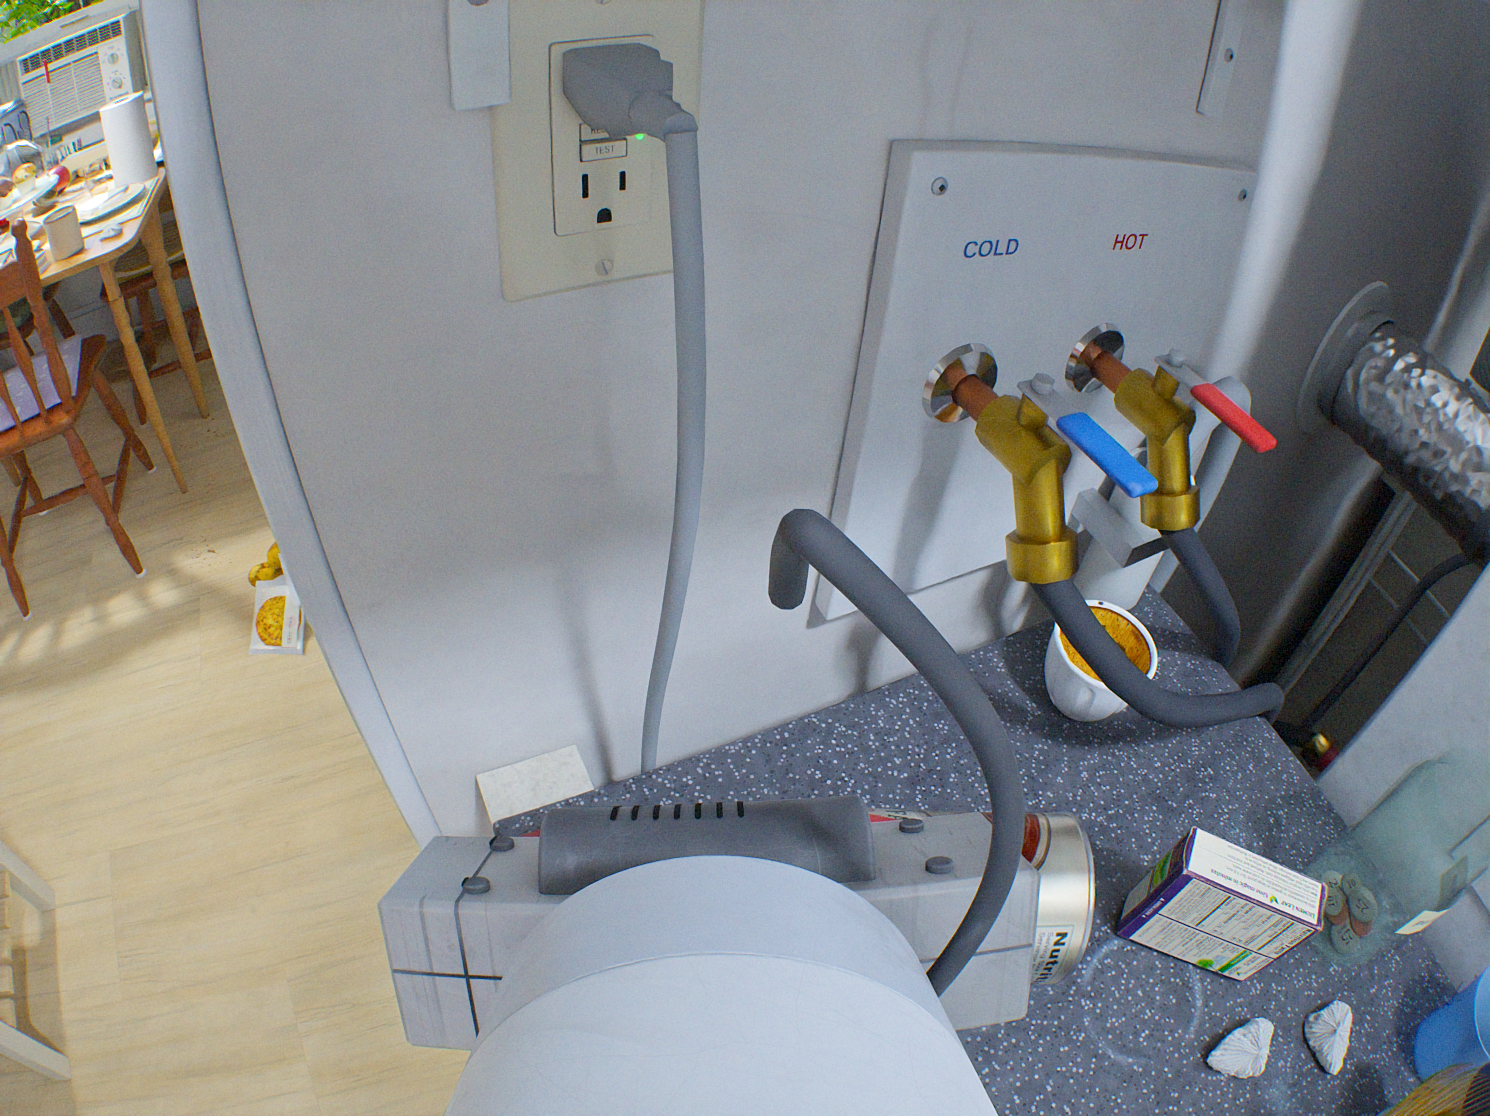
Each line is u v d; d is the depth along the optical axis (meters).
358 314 0.256
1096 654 0.360
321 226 0.229
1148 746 0.451
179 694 1.471
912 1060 0.081
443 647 0.378
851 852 0.167
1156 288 0.394
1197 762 0.442
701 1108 0.066
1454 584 0.795
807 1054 0.076
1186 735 0.456
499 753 0.451
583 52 0.212
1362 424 0.560
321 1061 1.028
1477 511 0.460
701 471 0.251
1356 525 0.966
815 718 0.460
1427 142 0.438
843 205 0.307
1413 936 0.346
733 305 0.320
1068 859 0.315
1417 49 0.358
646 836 0.170
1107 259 0.364
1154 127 0.335
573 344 0.302
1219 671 0.492
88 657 1.505
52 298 1.839
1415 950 0.339
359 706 0.377
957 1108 0.075
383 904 0.157
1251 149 0.371
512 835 0.400
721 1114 0.065
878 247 0.324
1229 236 0.390
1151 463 0.382
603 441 0.339
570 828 0.172
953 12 0.260
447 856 0.184
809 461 0.399
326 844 1.293
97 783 1.300
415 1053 1.063
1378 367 0.530
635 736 0.496
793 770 0.436
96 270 2.277
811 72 0.261
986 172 0.301
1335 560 1.018
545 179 0.247
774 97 0.263
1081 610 0.356
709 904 0.113
